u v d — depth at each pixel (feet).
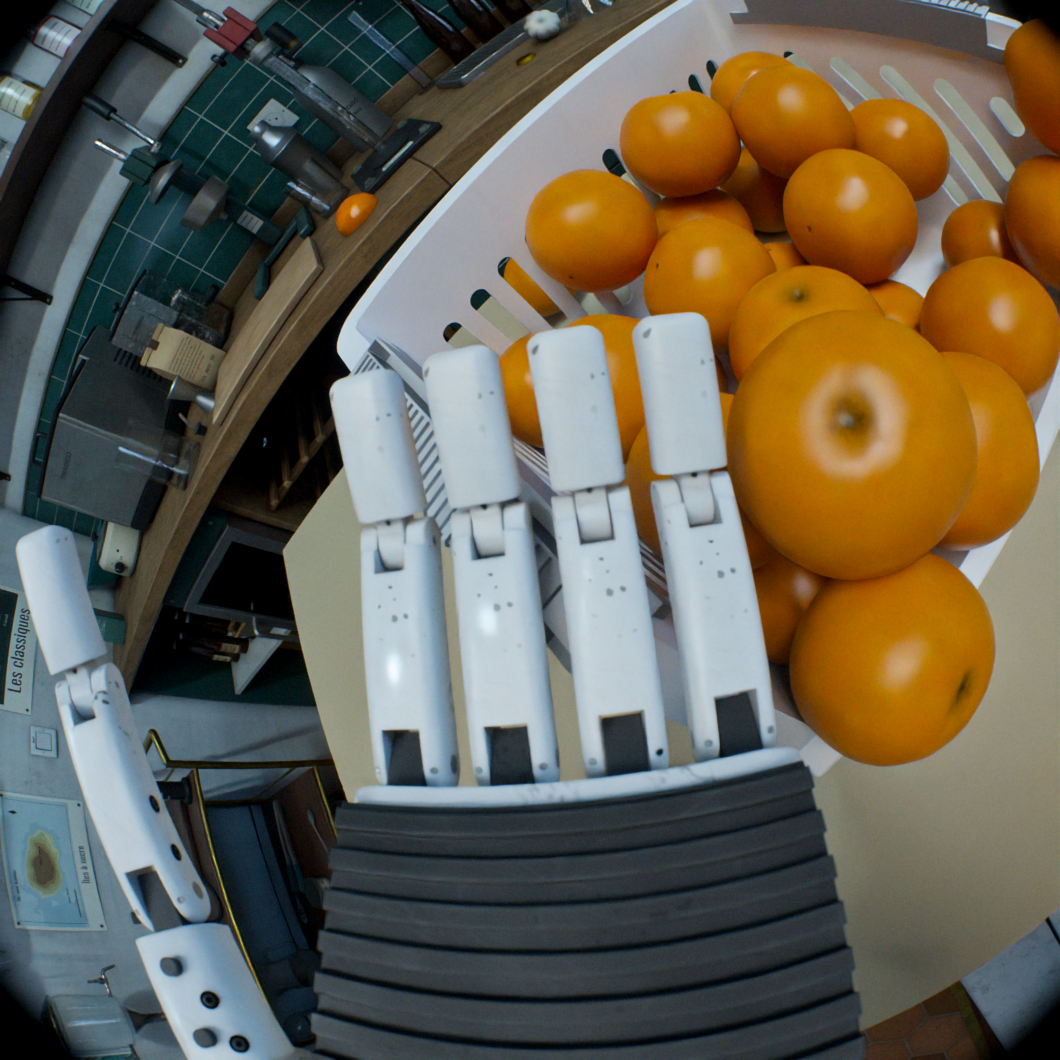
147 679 3.289
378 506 0.286
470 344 1.580
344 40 1.804
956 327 0.390
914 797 0.564
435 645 0.278
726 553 0.259
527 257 0.803
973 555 0.425
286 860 2.954
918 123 0.412
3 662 2.044
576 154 0.702
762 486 0.321
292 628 3.400
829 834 0.632
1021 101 0.196
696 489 0.278
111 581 3.169
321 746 4.602
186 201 2.160
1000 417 0.294
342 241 1.722
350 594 1.585
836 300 0.419
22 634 2.351
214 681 3.946
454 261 0.732
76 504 2.146
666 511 0.275
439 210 0.676
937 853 0.492
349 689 1.465
